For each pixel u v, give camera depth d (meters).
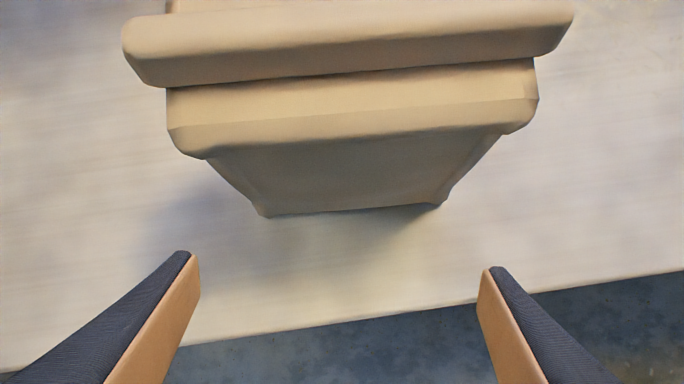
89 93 0.315
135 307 0.078
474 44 0.141
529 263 0.290
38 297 0.291
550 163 0.301
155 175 0.304
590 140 0.303
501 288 0.090
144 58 0.136
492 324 0.089
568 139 0.304
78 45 0.321
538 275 0.288
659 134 0.303
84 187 0.303
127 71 0.317
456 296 0.287
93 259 0.294
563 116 0.306
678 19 0.318
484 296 0.095
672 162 0.300
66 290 0.291
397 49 0.140
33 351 0.285
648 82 0.310
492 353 0.088
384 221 0.296
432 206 0.297
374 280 0.289
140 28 0.135
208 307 0.288
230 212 0.298
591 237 0.292
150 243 0.296
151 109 0.312
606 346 1.136
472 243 0.292
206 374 1.139
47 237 0.297
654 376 1.122
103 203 0.301
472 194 0.298
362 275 0.290
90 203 0.301
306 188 0.219
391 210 0.297
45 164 0.306
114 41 0.322
